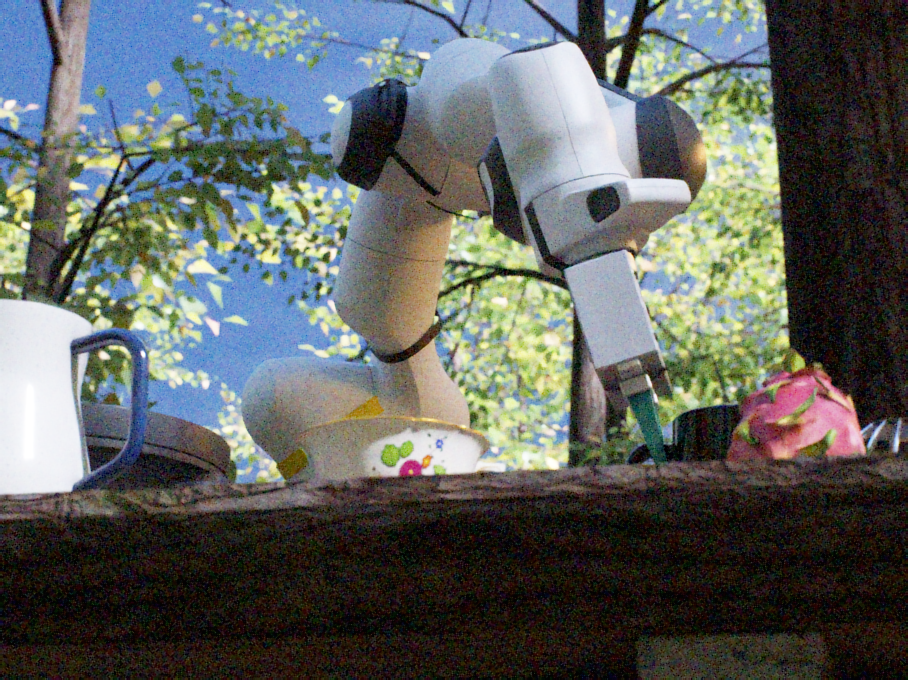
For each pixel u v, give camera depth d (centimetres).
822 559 89.2
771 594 90.5
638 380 137.0
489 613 94.0
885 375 597.7
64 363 118.9
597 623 93.0
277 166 833.6
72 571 98.2
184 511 96.7
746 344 3183.4
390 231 197.9
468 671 106.4
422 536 93.8
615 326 135.4
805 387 104.3
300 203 844.2
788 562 89.6
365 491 94.9
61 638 99.6
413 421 103.1
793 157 638.2
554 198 141.6
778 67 655.5
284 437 201.0
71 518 98.2
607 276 136.4
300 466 201.0
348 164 187.9
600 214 138.6
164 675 109.6
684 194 139.4
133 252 1064.9
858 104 628.3
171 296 2978.7
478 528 93.1
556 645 97.6
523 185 144.6
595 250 141.0
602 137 143.9
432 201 191.3
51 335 118.3
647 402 137.2
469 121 171.6
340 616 95.7
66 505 98.6
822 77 635.8
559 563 92.2
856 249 612.1
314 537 95.1
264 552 95.7
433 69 179.2
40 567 98.6
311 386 201.5
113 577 97.7
